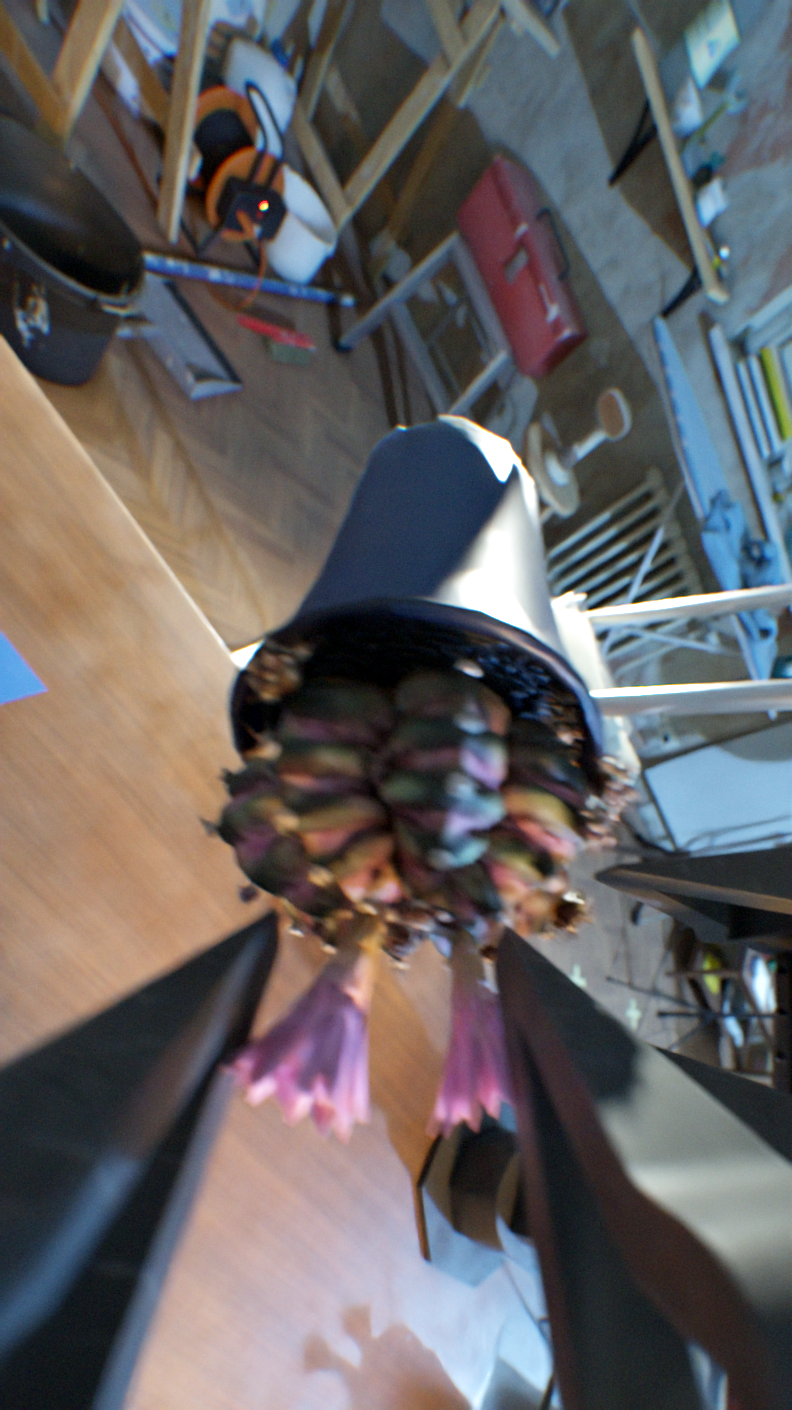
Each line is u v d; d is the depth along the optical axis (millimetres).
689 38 1326
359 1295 538
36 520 438
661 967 2817
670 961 2909
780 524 1943
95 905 427
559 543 2171
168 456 1292
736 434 1821
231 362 1463
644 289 1716
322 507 1618
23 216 1028
